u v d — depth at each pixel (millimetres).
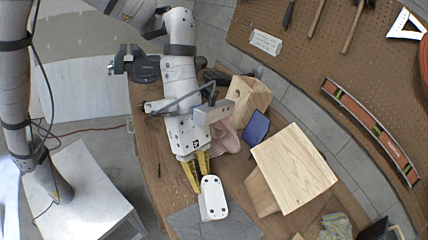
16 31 66
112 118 1699
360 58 380
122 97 1675
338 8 390
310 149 332
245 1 786
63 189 329
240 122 685
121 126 1642
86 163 516
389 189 286
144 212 1034
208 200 309
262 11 743
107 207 423
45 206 289
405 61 205
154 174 434
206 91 828
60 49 1000
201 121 243
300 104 690
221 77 985
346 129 495
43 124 1200
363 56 366
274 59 754
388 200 277
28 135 203
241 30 918
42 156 243
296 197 287
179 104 289
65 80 1173
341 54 449
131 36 1383
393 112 287
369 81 366
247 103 619
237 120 669
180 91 285
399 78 246
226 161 550
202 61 650
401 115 255
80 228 314
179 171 468
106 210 413
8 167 574
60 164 450
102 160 1250
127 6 183
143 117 607
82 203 388
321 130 604
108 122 1631
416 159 180
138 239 755
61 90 1189
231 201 427
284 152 365
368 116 371
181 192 414
